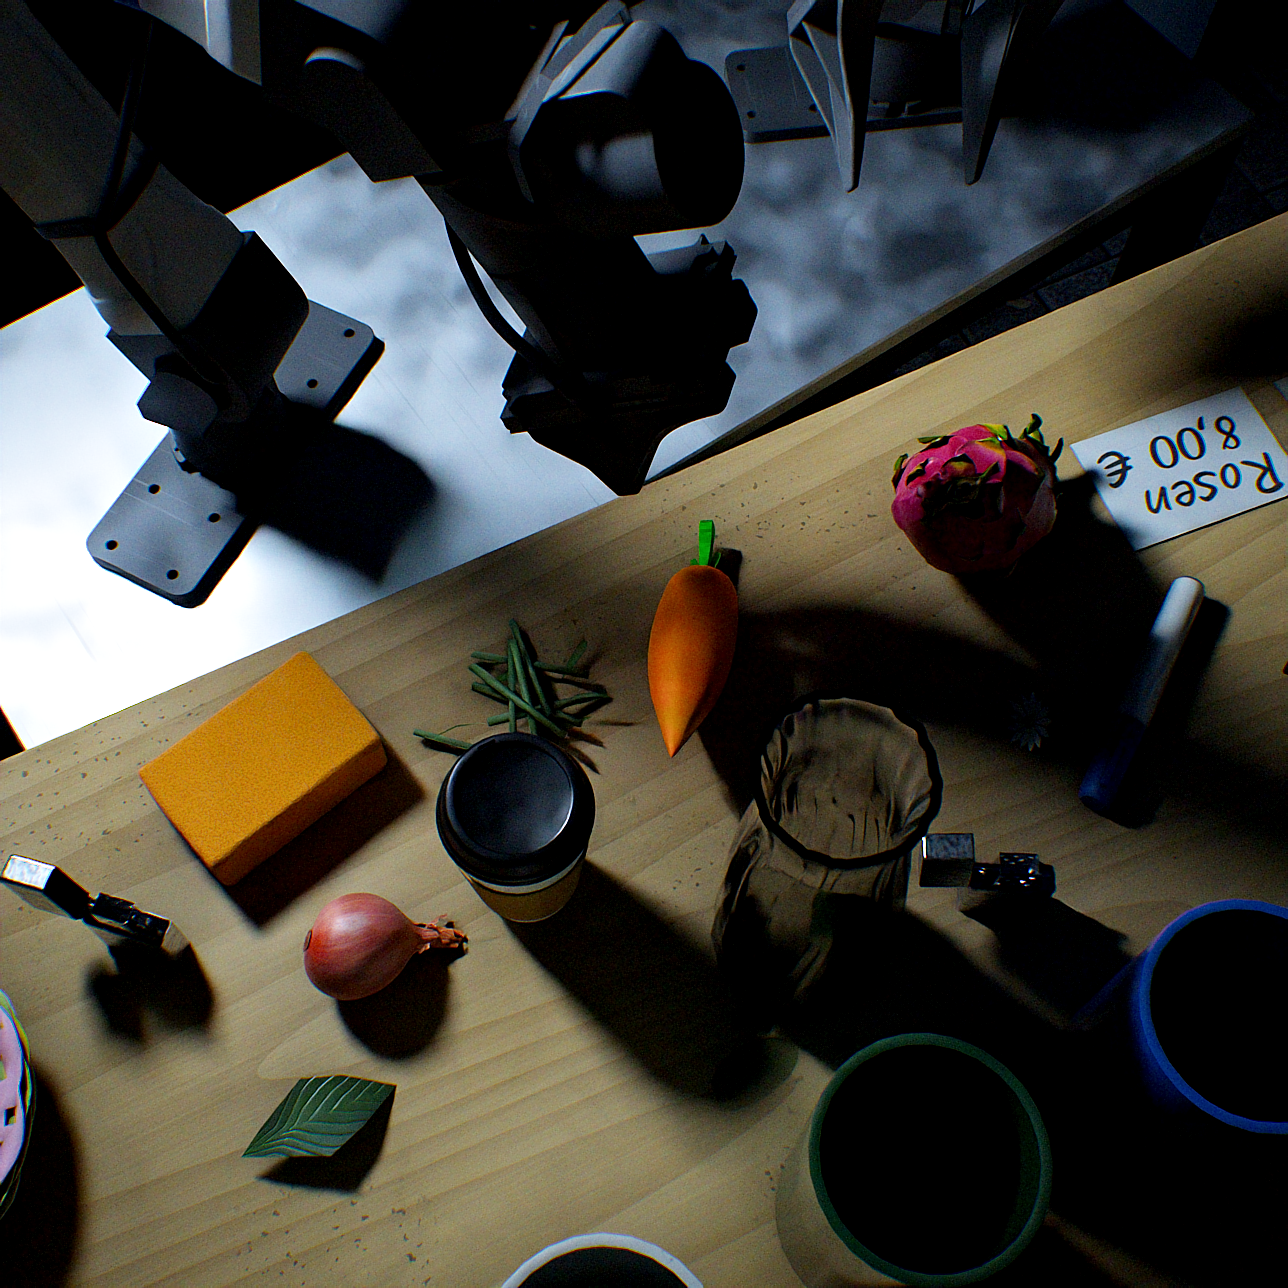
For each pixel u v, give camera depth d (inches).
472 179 23.39
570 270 24.73
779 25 41.98
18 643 33.98
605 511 33.42
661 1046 28.50
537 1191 27.42
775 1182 27.48
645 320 25.85
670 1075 28.28
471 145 23.48
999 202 39.31
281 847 30.04
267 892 29.77
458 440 36.25
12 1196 26.16
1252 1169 27.56
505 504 35.50
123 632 34.10
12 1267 26.88
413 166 22.74
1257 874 29.91
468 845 25.76
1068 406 34.57
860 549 33.01
